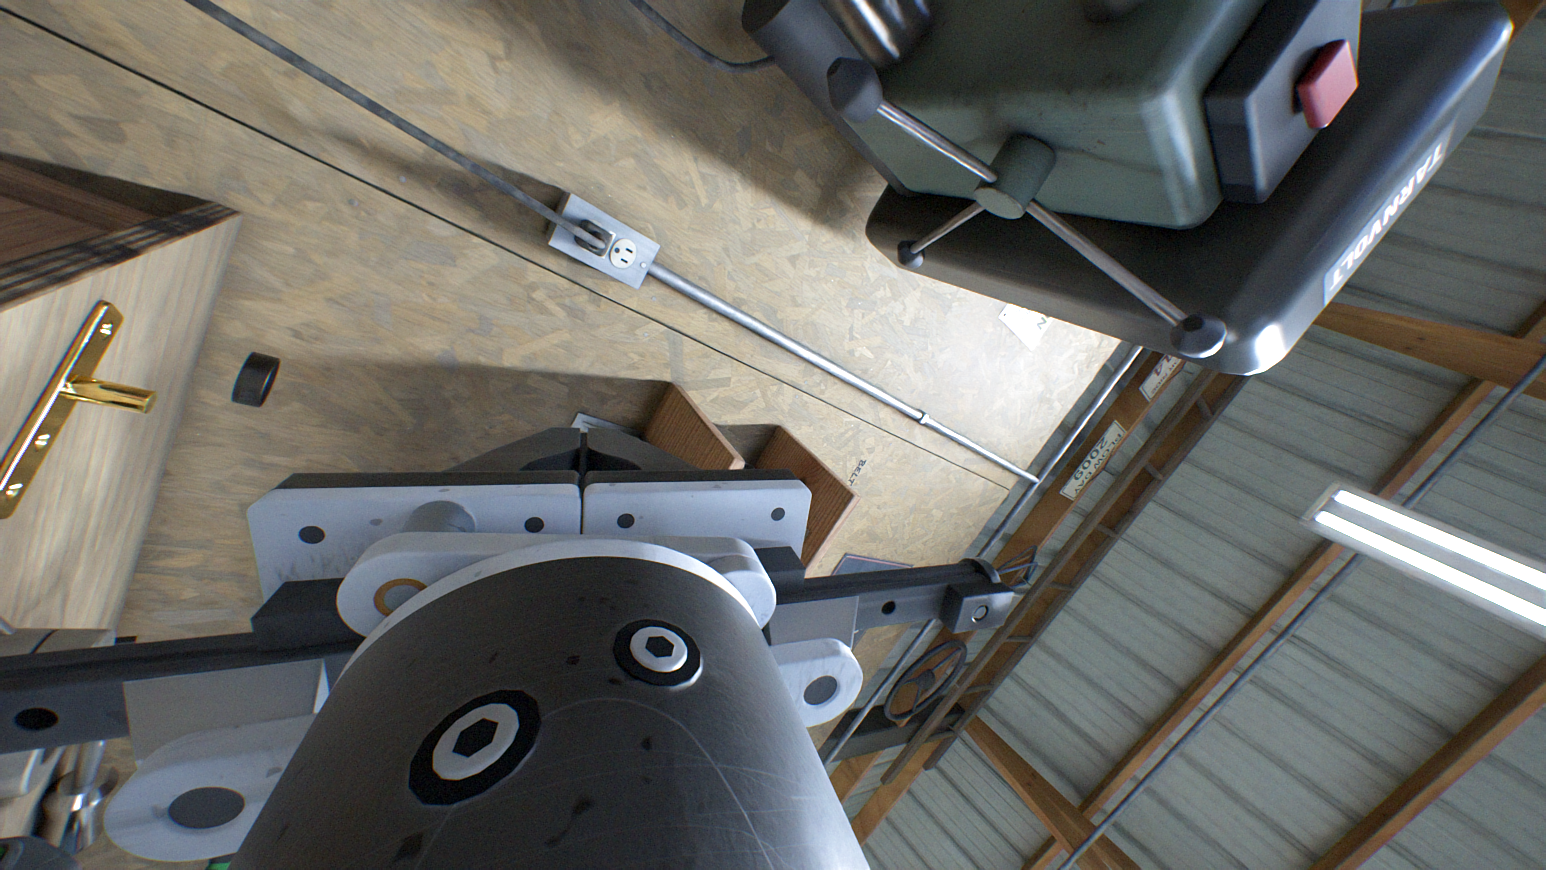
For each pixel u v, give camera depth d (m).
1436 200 1.946
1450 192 1.941
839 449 0.954
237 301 0.449
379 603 0.059
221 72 0.384
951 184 0.516
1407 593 1.866
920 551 1.310
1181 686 2.179
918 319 0.891
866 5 0.402
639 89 0.522
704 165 0.589
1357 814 1.869
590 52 0.488
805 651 0.076
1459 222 1.907
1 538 0.260
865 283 0.793
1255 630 2.010
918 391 0.988
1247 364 0.393
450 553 0.060
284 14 0.386
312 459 0.536
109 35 0.352
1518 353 1.568
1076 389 1.307
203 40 0.373
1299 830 1.938
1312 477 2.039
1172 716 2.114
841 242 0.734
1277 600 1.995
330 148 0.432
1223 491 2.180
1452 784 1.703
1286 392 2.112
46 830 0.504
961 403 1.080
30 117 0.352
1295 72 0.281
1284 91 0.285
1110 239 0.428
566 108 0.499
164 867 0.678
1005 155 0.375
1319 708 1.949
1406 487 1.897
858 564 1.184
